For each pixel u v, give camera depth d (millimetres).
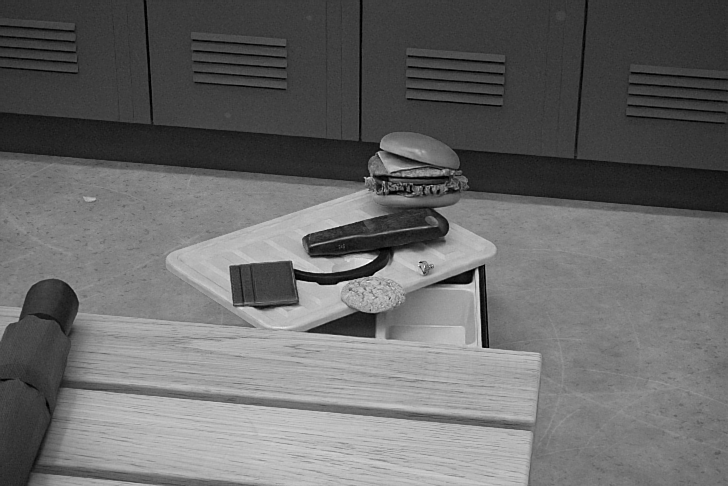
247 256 2069
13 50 2517
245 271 2013
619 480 1969
